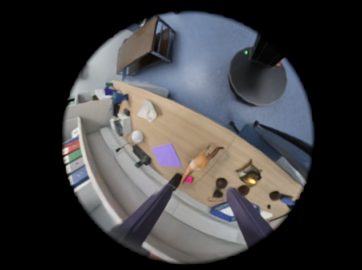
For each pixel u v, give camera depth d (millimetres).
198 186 530
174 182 481
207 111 1030
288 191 223
